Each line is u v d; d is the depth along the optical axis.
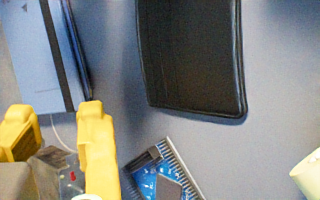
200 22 0.239
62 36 0.323
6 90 0.428
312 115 0.213
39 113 0.373
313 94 0.210
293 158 0.227
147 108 0.294
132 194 0.331
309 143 0.218
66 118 0.366
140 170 0.312
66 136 0.374
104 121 0.250
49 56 0.341
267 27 0.218
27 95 0.378
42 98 0.363
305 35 0.205
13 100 0.423
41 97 0.364
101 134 0.238
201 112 0.256
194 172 0.279
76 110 0.336
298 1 0.203
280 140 0.229
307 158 0.197
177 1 0.246
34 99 0.372
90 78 0.329
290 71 0.215
